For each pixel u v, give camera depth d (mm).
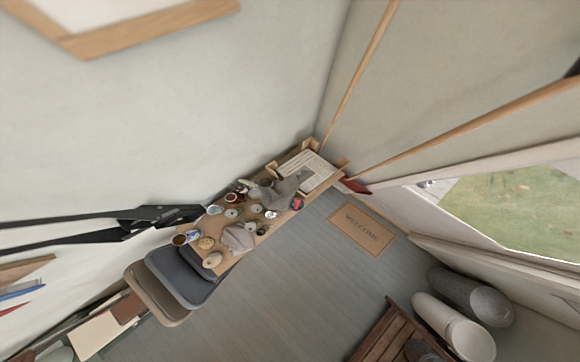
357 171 988
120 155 285
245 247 712
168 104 265
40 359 726
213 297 1252
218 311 1217
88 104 201
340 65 465
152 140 302
